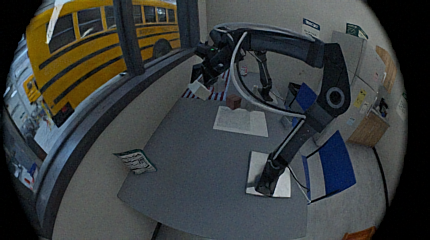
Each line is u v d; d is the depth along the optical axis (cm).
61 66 72.3
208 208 33.4
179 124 64.6
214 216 31.1
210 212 32.2
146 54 287.9
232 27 113.5
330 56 8.7
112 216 30.2
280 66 129.9
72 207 13.0
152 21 270.0
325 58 9.7
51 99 68.4
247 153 49.0
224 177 41.9
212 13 104.8
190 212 32.4
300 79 129.8
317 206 64.0
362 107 50.0
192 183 40.7
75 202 15.2
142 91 48.4
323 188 76.1
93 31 125.7
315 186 82.1
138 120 50.5
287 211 27.6
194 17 84.9
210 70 37.2
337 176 32.4
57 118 86.1
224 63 33.8
